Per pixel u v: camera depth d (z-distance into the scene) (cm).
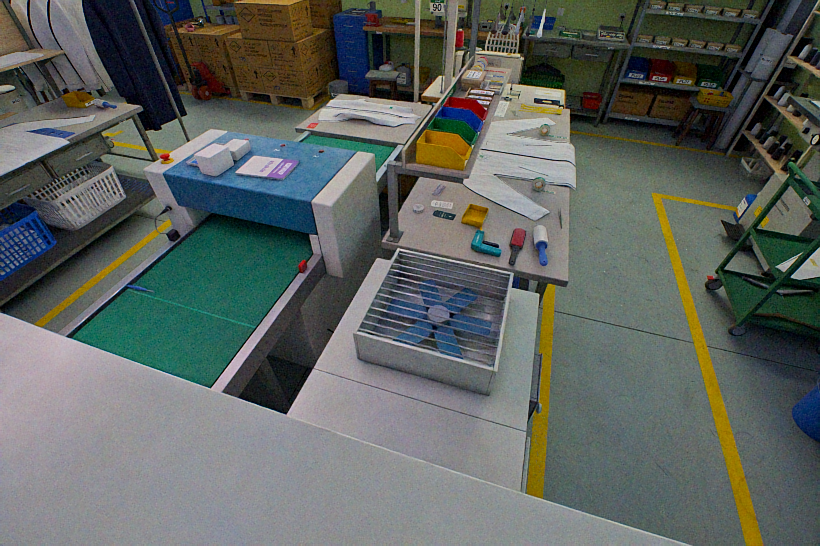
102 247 267.5
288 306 139.3
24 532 20.7
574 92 468.3
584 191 330.3
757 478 159.6
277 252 159.8
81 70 263.0
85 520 21.3
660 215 305.2
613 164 368.2
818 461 164.5
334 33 477.5
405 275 134.3
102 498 22.2
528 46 442.9
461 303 120.0
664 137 417.9
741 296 219.8
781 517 148.5
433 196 174.8
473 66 188.9
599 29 387.3
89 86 271.1
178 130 415.2
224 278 148.1
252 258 156.9
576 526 21.6
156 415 26.1
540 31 198.3
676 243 278.9
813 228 221.1
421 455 90.9
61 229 250.4
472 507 22.3
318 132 249.7
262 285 145.6
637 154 385.3
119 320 132.0
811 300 218.0
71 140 219.7
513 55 273.4
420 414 98.4
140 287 142.4
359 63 468.6
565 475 161.0
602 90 457.2
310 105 462.8
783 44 326.2
